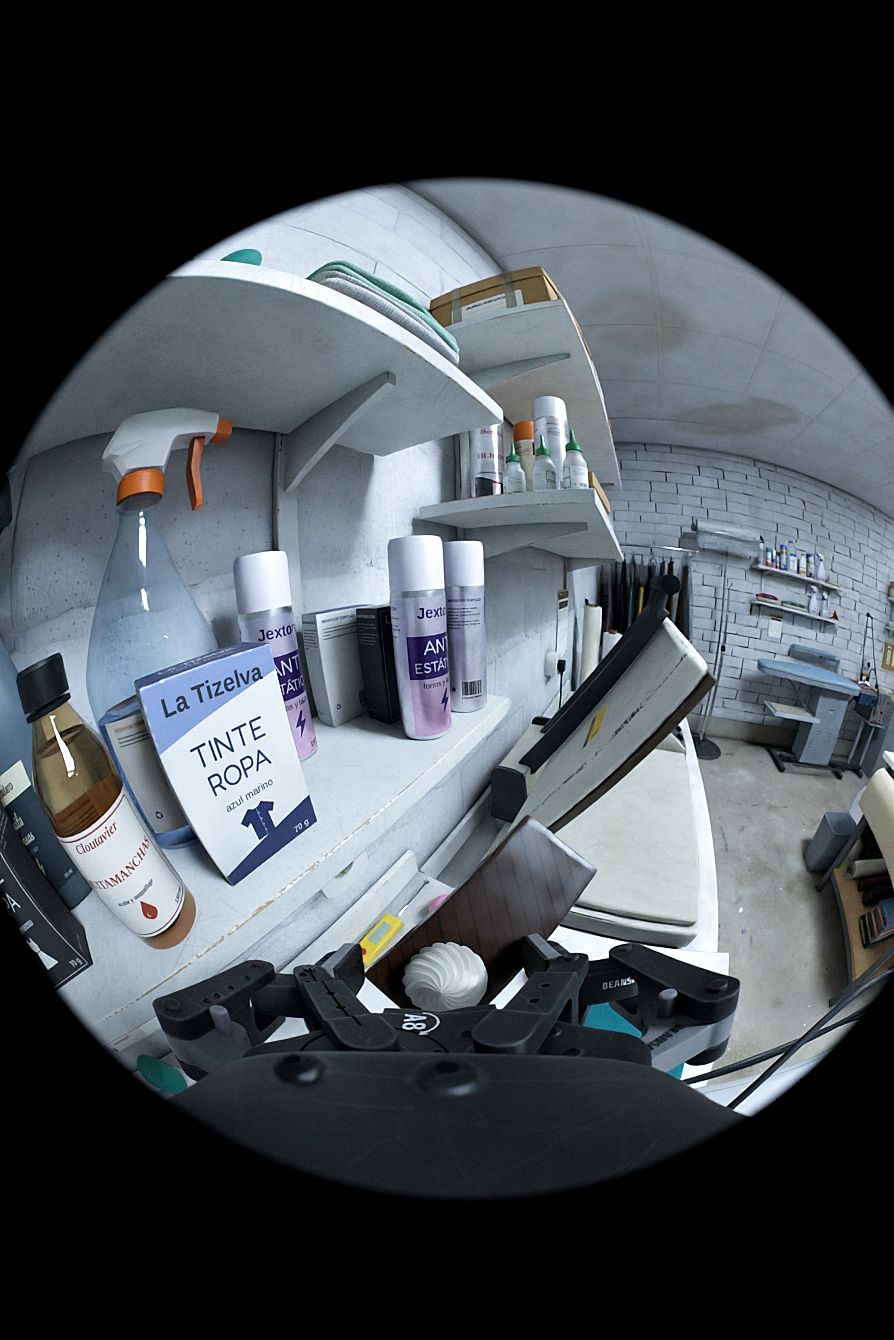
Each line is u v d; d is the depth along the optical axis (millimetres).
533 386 443
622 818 627
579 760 401
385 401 192
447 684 265
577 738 532
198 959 68
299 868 135
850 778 1360
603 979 68
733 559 2027
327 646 269
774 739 2208
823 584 1437
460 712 321
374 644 273
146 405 64
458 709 318
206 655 121
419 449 399
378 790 203
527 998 51
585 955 79
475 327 261
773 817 1412
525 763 676
